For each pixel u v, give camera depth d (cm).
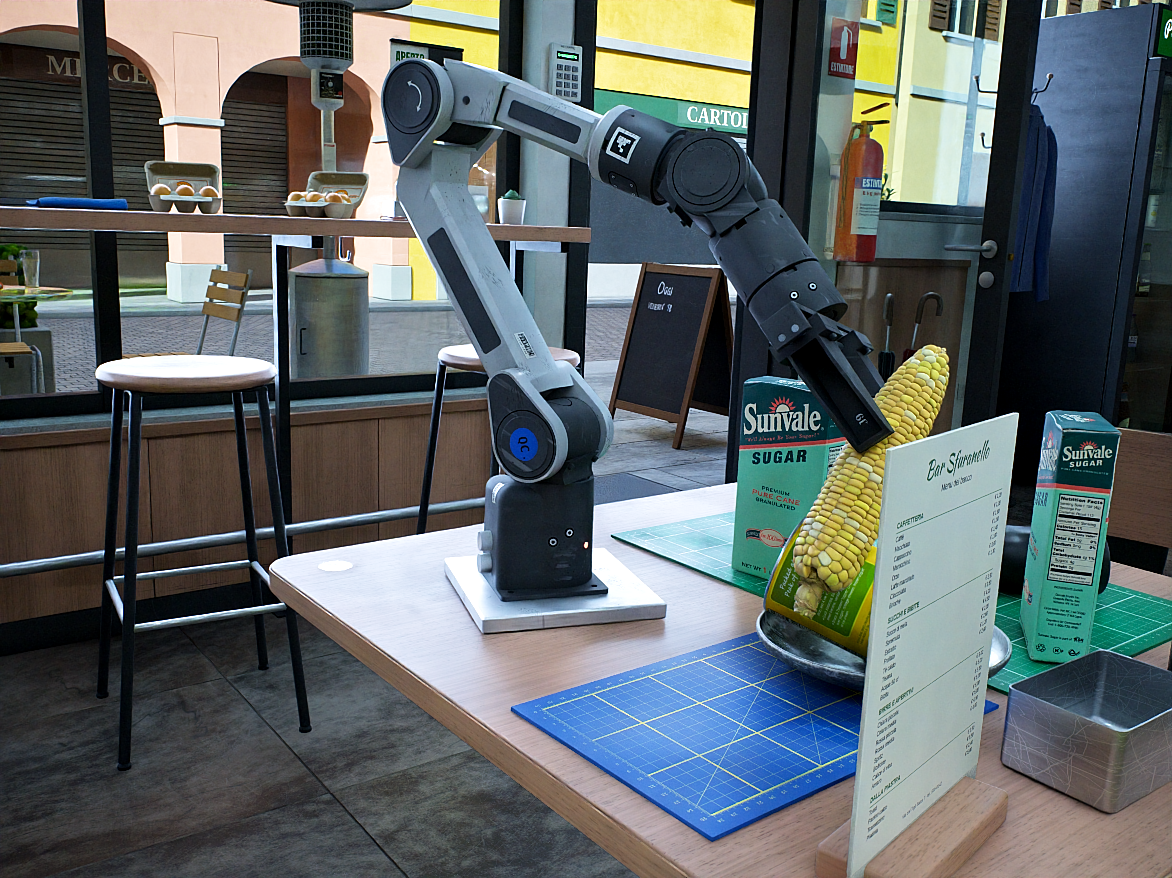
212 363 219.5
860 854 48.5
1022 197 403.6
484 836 185.4
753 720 66.9
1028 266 415.7
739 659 76.4
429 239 86.5
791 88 377.6
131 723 203.2
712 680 72.6
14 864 172.7
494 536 85.0
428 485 262.2
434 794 198.4
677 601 88.6
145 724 221.2
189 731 218.9
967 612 54.0
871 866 49.3
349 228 247.5
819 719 67.4
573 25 315.6
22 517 249.5
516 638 79.4
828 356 65.8
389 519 295.0
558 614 81.4
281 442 276.4
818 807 57.5
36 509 251.0
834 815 56.8
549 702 68.4
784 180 384.0
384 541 102.0
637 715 67.0
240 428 231.6
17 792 193.8
